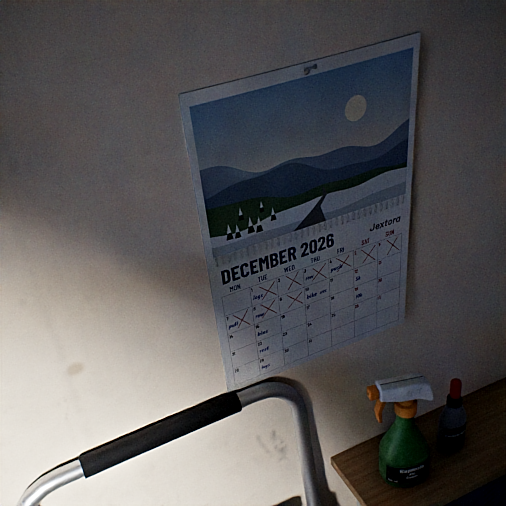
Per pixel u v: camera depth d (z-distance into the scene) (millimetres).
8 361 703
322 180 765
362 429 1053
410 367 1028
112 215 672
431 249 915
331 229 808
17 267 655
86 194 649
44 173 621
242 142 693
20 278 662
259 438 950
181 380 827
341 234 819
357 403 1014
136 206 679
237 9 627
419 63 751
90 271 693
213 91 651
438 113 800
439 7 727
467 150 852
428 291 957
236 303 799
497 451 1027
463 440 1033
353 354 952
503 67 810
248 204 735
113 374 774
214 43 632
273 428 953
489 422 1076
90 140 624
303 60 683
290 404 904
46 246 657
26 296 675
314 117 718
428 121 799
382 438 982
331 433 1021
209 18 619
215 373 847
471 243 946
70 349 730
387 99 749
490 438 1049
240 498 998
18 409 739
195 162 680
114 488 867
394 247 872
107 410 797
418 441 949
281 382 896
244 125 685
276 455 987
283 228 774
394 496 976
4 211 622
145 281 729
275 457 988
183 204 703
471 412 1098
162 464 886
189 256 739
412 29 725
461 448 1037
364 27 697
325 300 864
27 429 758
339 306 882
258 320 829
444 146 830
